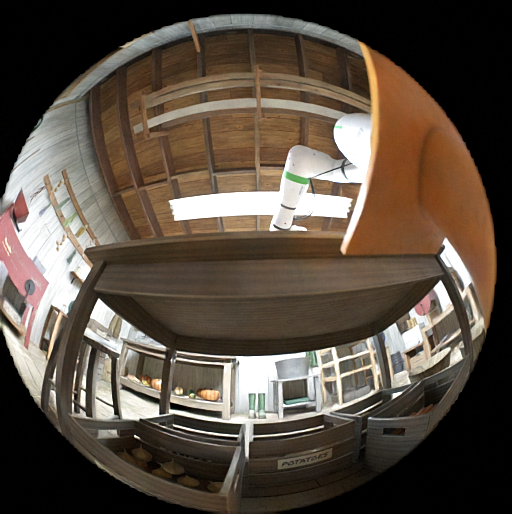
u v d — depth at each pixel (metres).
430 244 0.139
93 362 0.314
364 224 0.134
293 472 0.144
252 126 1.496
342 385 1.743
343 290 0.288
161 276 0.336
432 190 0.062
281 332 0.750
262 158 1.837
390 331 2.149
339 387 1.321
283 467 0.174
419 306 1.174
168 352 0.759
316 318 0.632
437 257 0.307
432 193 0.064
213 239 0.320
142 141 1.476
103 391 0.810
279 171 1.968
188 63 0.635
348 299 0.518
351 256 0.350
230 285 0.313
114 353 0.449
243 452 0.310
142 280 0.330
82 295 0.274
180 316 0.619
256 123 1.313
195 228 2.716
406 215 0.115
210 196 1.785
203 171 1.785
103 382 1.162
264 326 0.676
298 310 0.561
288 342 0.807
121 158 1.586
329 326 0.734
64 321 1.031
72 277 1.325
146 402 1.204
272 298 0.298
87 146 1.078
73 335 0.202
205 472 0.139
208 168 1.741
